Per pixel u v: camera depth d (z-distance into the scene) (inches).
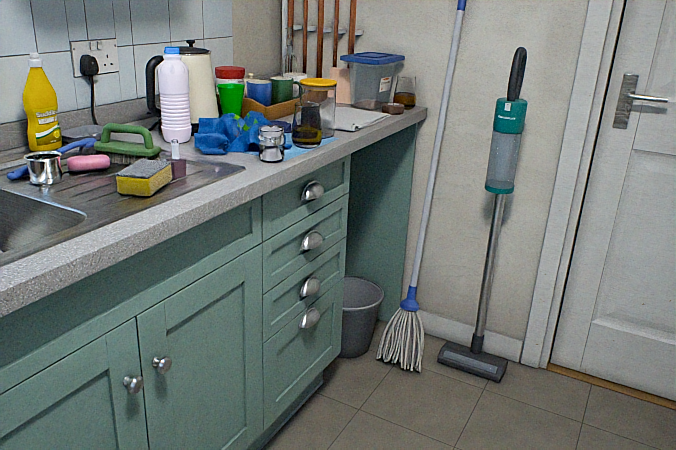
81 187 47.54
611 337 83.26
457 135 83.03
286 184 57.81
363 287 92.08
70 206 42.96
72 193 46.18
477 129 81.40
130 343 43.41
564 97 74.75
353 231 95.53
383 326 96.86
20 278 32.92
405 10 81.06
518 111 71.84
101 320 40.43
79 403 40.72
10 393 35.32
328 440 72.32
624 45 71.35
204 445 55.61
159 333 46.01
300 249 63.07
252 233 54.47
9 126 55.44
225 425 58.13
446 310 92.73
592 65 71.59
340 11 85.68
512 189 76.32
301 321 66.88
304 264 64.73
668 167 73.44
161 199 44.89
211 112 64.35
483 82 79.02
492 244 81.30
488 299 84.71
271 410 65.33
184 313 48.21
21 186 47.16
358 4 84.03
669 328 79.29
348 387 81.93
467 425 75.84
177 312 47.40
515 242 83.83
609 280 81.29
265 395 63.36
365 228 94.25
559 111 75.56
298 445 71.34
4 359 34.81
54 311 37.21
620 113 73.64
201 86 62.76
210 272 50.32
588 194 78.72
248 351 58.31
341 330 77.89
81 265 35.91
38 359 36.56
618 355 83.58
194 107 62.90
